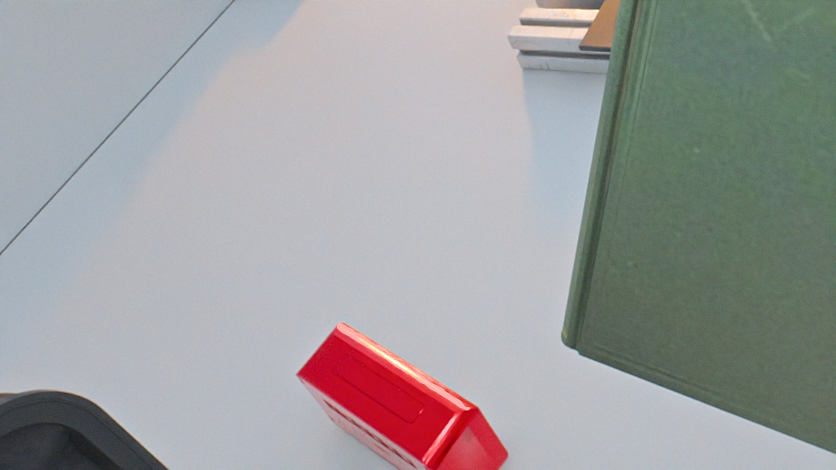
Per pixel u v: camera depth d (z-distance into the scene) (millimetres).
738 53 367
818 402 405
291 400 806
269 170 1011
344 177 977
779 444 684
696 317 409
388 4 1169
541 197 897
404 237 902
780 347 402
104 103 1112
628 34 379
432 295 848
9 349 921
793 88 365
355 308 858
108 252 982
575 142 936
